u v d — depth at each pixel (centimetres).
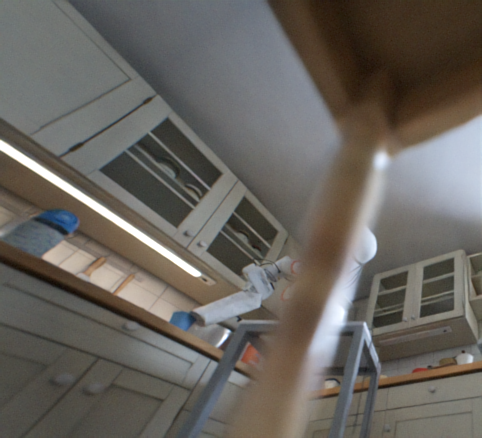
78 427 101.5
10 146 130.3
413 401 146.4
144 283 174.6
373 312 237.9
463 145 195.0
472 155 199.4
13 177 141.2
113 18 165.3
